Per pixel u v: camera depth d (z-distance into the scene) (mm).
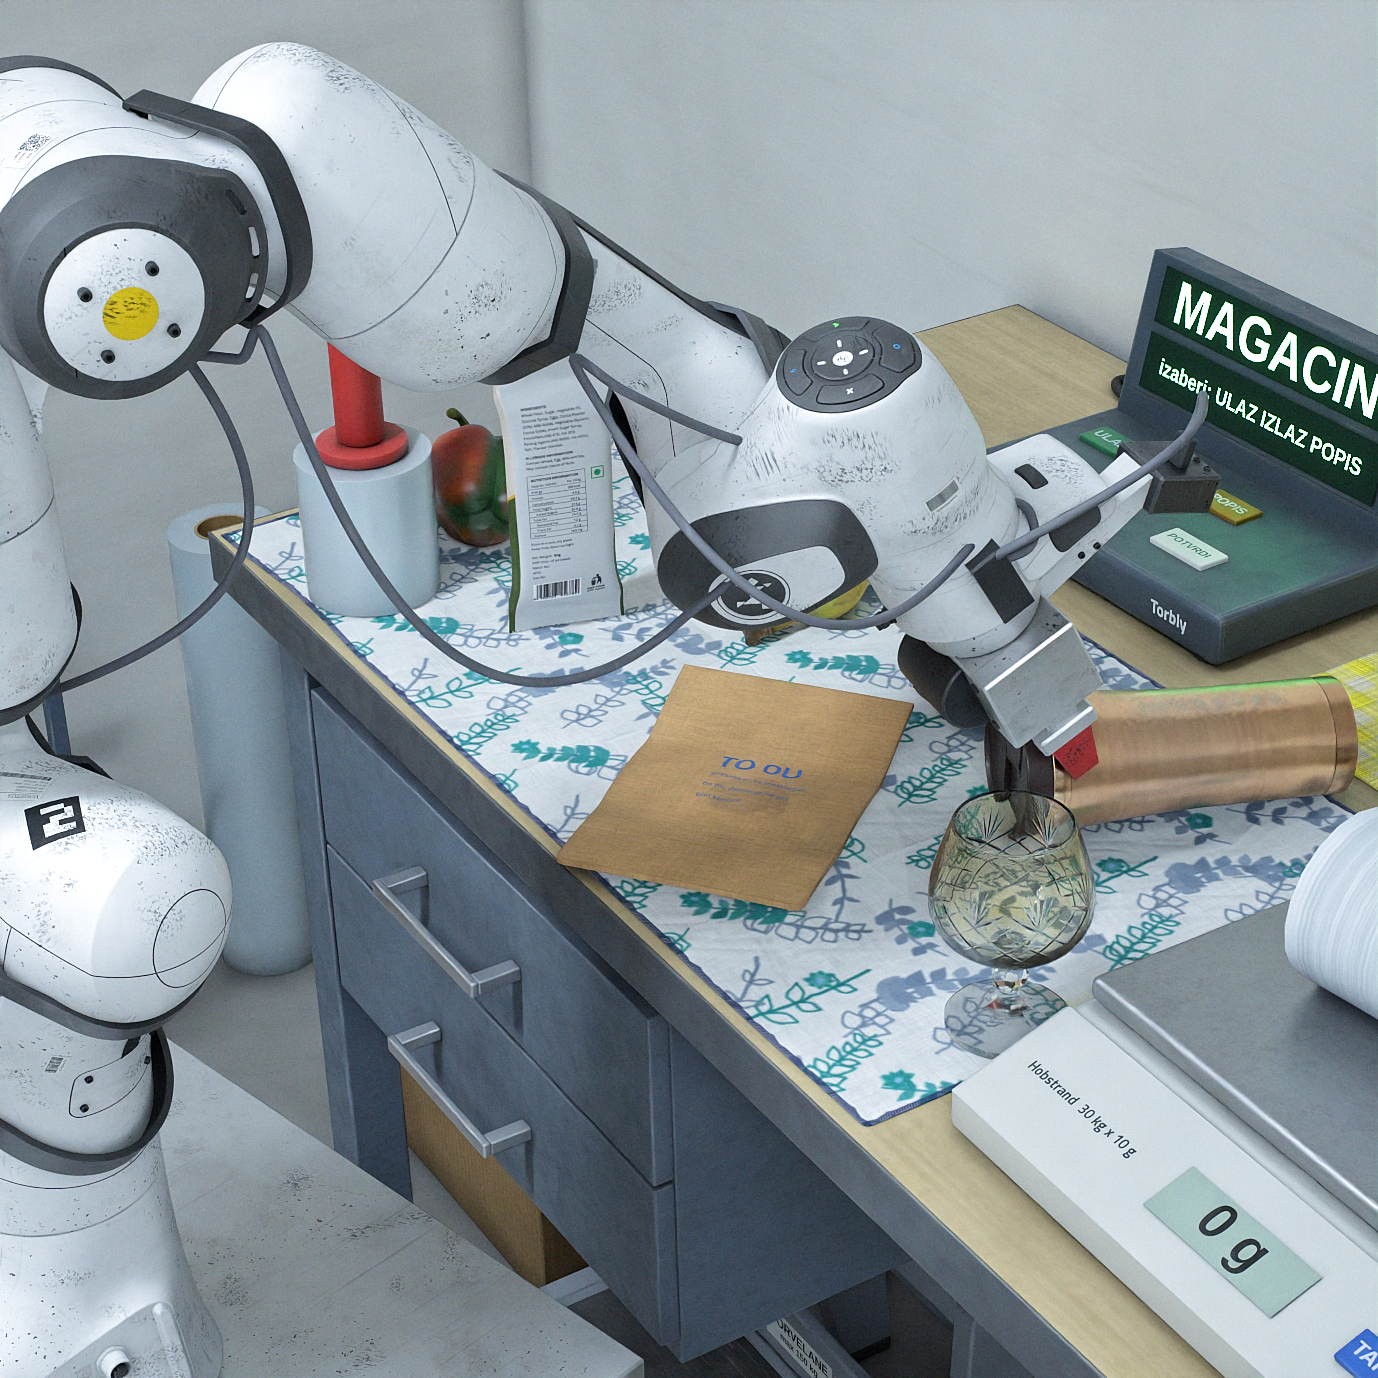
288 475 3062
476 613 1936
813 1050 1525
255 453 3029
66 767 1418
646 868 1657
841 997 1564
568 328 1415
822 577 1485
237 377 2980
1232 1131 1385
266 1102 2913
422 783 1942
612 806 1722
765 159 2655
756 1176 1819
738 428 1478
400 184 1307
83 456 2926
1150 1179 1376
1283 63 2029
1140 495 1582
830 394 1437
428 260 1321
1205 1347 1314
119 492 2964
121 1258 1518
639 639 1901
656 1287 1819
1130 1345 1334
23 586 1324
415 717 1826
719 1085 1767
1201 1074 1403
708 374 1534
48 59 1335
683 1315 1838
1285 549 1904
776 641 1896
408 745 1833
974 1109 1440
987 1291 1386
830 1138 1483
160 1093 1522
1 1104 1446
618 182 2907
